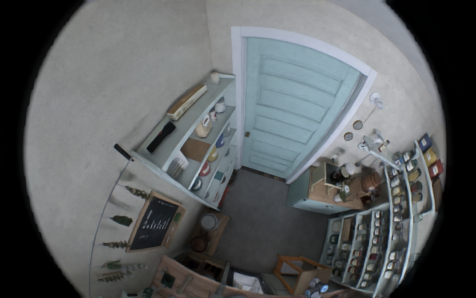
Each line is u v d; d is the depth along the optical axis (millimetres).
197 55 604
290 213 1724
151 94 439
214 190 1236
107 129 278
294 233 1518
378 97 370
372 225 555
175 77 535
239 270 1125
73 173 139
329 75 581
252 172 2194
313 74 637
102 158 275
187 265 1162
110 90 237
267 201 1877
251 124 1327
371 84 356
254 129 1380
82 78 104
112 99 261
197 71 682
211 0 335
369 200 845
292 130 1165
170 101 577
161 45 345
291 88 811
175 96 598
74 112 119
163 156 432
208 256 1296
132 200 456
